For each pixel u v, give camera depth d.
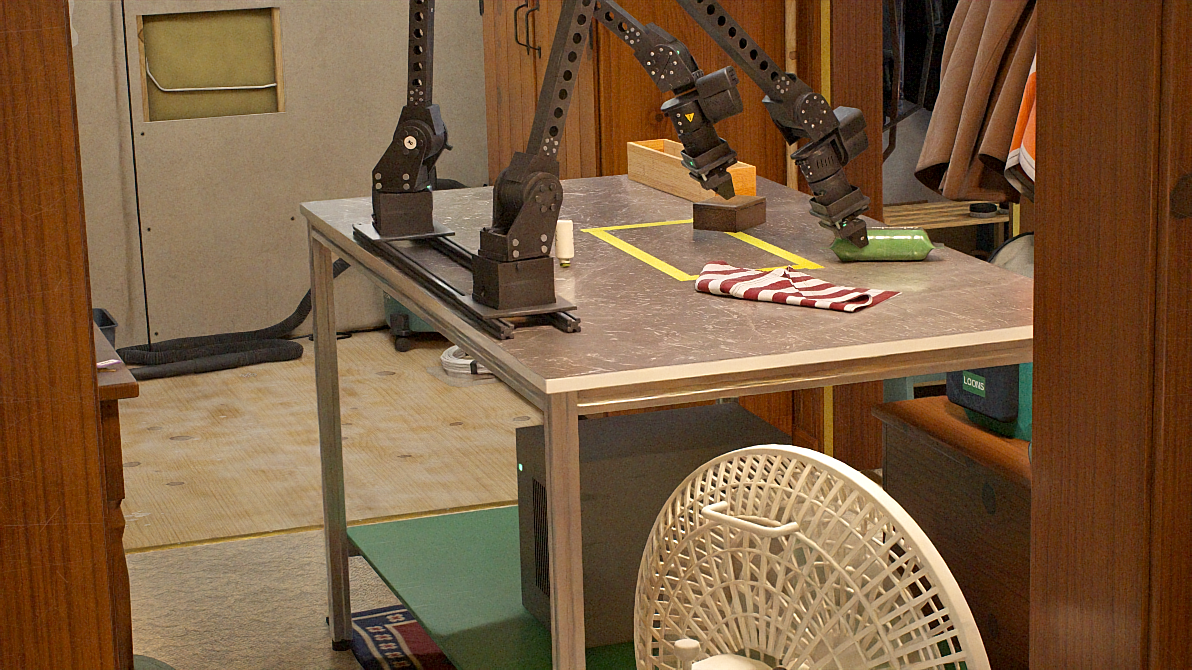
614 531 3.997
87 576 1.730
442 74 7.240
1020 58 4.266
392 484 5.773
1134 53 1.969
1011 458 4.195
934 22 6.350
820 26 5.575
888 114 6.364
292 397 6.588
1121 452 2.050
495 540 4.589
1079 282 2.087
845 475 2.426
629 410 5.742
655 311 3.580
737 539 2.647
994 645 4.228
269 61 7.101
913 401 4.576
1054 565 2.179
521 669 3.940
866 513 2.399
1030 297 3.598
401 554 4.525
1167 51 1.933
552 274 3.520
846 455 5.748
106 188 6.989
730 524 2.434
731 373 3.306
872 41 5.554
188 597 5.034
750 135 5.699
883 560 2.494
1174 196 1.954
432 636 4.113
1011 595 4.150
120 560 3.683
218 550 5.328
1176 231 1.961
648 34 3.917
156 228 7.059
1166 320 1.976
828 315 3.523
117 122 6.961
